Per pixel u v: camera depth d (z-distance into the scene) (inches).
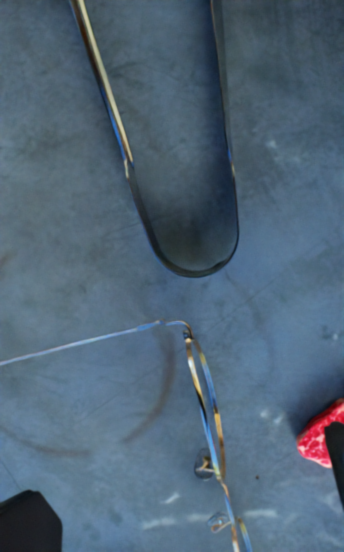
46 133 12.04
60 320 12.30
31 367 12.41
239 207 11.89
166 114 11.85
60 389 12.40
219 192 11.89
